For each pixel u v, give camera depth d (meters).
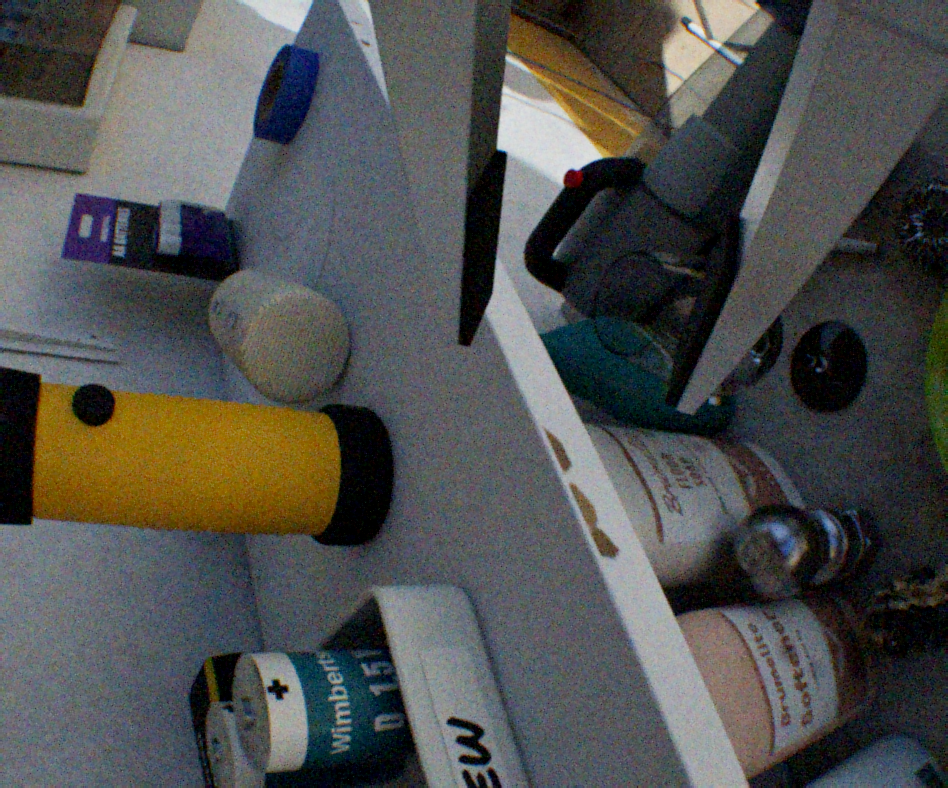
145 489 0.199
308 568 0.303
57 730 0.259
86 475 0.188
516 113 1.214
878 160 0.070
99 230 0.415
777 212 0.082
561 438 0.184
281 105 0.371
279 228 0.391
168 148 0.610
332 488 0.234
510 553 0.186
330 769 0.200
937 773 0.350
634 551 0.168
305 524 0.236
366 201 0.289
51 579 0.309
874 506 0.453
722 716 0.330
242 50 0.850
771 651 0.370
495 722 0.173
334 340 0.278
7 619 0.279
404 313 0.249
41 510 0.186
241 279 0.302
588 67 1.965
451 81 0.082
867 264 0.472
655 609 0.158
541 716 0.168
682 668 0.149
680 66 1.762
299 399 0.278
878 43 0.059
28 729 0.250
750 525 0.393
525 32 1.891
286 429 0.229
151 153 0.591
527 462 0.184
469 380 0.210
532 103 1.320
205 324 0.488
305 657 0.175
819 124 0.070
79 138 0.490
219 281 0.440
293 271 0.359
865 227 0.474
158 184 0.566
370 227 0.282
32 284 0.421
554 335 0.502
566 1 2.066
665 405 0.516
